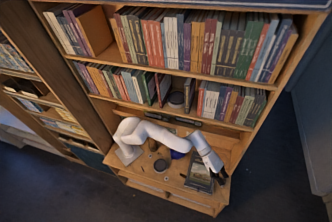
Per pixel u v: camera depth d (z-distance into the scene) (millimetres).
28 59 773
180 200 1824
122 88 974
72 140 1542
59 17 746
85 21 755
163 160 1406
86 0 612
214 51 623
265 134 2404
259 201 1853
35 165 2313
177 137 880
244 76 666
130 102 1045
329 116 1857
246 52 590
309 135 2153
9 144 2573
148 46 705
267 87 644
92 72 957
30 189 2101
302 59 2545
